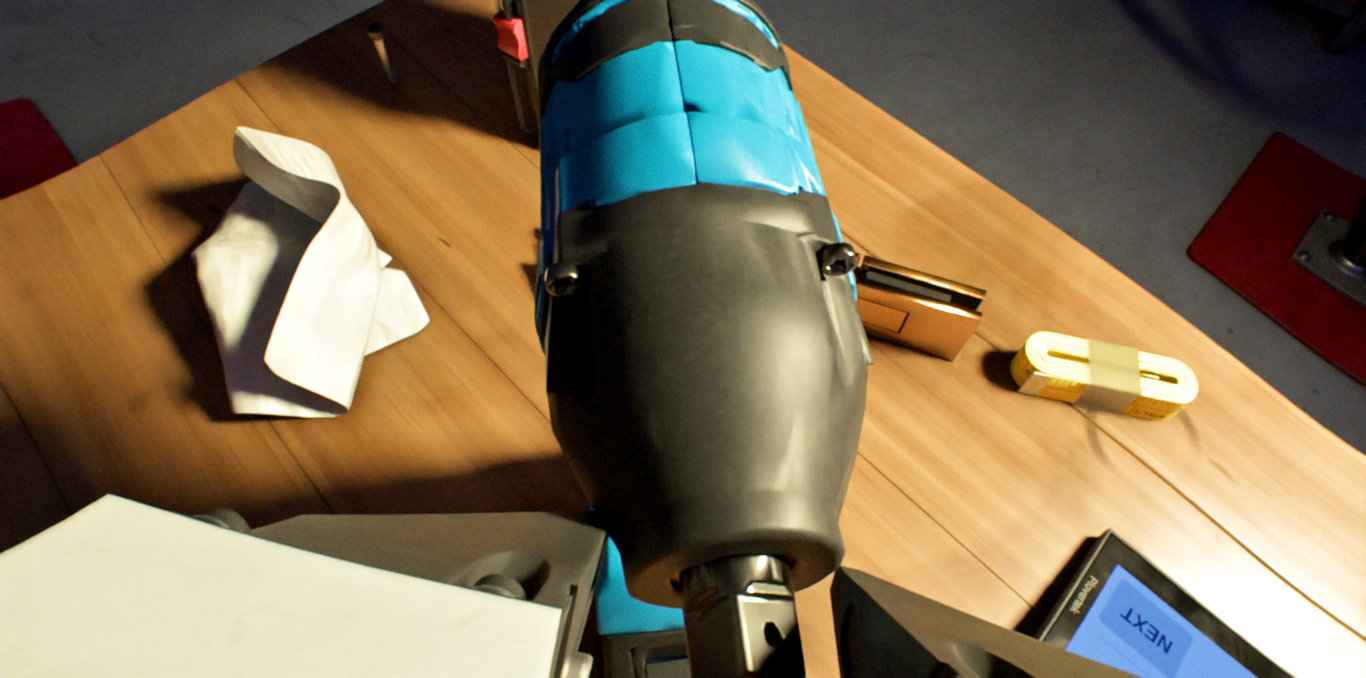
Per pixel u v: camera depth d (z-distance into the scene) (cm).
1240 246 158.3
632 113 14.1
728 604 11.0
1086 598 32.9
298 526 7.8
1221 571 35.0
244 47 182.8
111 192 45.1
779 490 11.1
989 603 34.2
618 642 26.6
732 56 15.4
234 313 36.9
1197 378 40.7
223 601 5.7
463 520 10.1
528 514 11.5
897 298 38.1
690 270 11.8
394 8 54.8
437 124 48.8
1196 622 32.6
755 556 11.3
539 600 7.2
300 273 35.6
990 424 38.9
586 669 8.7
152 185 45.5
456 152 47.5
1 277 41.5
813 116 50.3
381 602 6.2
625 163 13.2
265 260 38.5
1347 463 38.2
